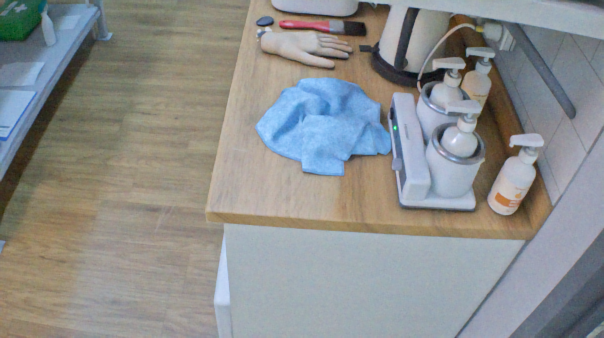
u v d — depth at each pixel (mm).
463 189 823
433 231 837
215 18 2946
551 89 694
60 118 2240
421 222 829
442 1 526
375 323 1107
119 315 1590
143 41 2729
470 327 1103
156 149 2145
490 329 990
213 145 2188
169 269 1737
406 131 874
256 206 828
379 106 988
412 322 1102
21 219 1818
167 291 1674
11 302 1565
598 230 647
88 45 2678
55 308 1575
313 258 910
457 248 877
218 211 816
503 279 960
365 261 913
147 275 1710
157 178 2030
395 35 1050
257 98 1024
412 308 1050
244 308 1069
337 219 822
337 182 879
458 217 842
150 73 2522
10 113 1919
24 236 1765
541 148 839
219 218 827
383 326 1119
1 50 2245
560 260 747
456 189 818
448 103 739
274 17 1260
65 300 1602
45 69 2148
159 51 2667
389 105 1041
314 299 1026
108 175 2019
